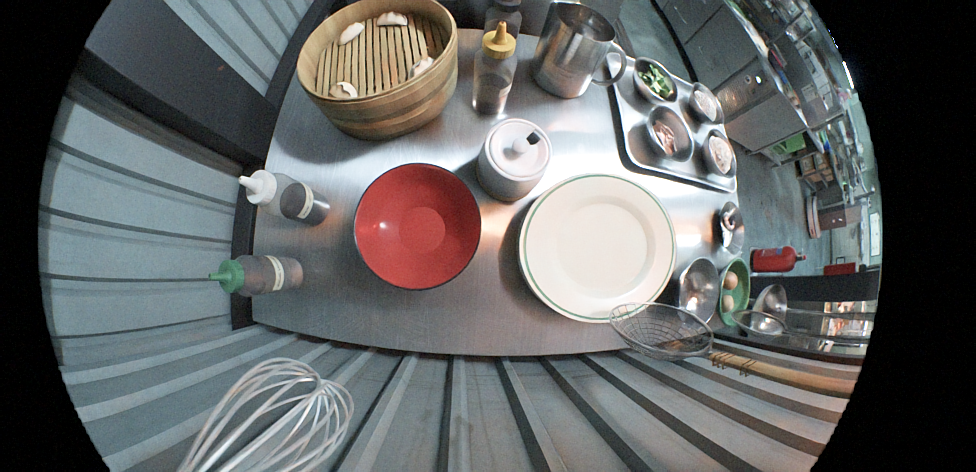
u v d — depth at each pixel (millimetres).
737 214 426
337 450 189
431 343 429
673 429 188
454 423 260
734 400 182
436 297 437
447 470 175
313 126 465
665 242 407
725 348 373
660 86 424
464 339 430
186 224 350
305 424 218
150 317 230
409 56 392
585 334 431
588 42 310
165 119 226
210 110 303
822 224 942
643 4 1461
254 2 340
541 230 409
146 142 205
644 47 1387
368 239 374
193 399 160
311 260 441
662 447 165
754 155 1327
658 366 398
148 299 232
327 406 146
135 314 190
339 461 173
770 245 1250
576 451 203
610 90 476
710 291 395
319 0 578
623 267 417
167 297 287
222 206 475
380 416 258
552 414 292
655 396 286
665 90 430
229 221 495
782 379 66
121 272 167
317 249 443
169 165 281
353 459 170
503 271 441
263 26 423
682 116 474
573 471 170
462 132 463
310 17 568
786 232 1264
